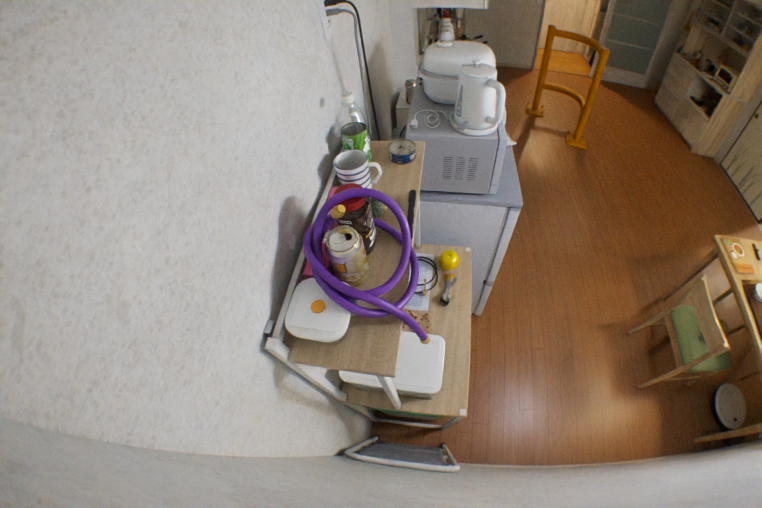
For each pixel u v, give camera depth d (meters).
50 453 0.110
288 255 0.582
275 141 0.492
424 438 1.565
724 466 0.411
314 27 0.563
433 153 0.969
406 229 0.549
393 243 0.649
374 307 0.568
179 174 0.295
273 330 0.510
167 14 0.224
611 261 2.085
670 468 0.619
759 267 1.156
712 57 2.418
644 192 2.473
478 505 0.332
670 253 2.061
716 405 1.289
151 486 0.148
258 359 0.486
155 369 0.270
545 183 2.612
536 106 3.265
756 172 2.093
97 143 0.190
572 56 4.517
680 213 2.291
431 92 0.979
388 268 0.615
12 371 0.123
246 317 0.450
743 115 2.148
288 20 0.458
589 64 4.255
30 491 0.065
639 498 0.290
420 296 1.128
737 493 0.182
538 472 0.967
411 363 0.803
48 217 0.156
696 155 2.787
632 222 2.279
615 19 3.111
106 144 0.199
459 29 2.829
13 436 0.097
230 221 0.398
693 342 1.239
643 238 2.174
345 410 1.056
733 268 1.184
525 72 4.049
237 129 0.386
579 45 4.471
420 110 1.007
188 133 0.298
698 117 2.576
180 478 0.193
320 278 0.509
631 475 0.598
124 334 0.233
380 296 0.580
